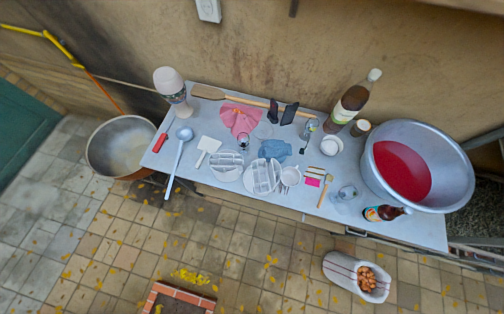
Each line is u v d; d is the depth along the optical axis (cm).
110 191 155.2
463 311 128.7
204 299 122.4
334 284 133.2
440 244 65.4
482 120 67.7
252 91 87.4
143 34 74.5
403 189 69.2
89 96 143.3
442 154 68.3
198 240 142.5
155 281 131.6
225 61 75.5
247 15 56.9
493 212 85.7
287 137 80.5
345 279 108.2
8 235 140.9
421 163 73.4
